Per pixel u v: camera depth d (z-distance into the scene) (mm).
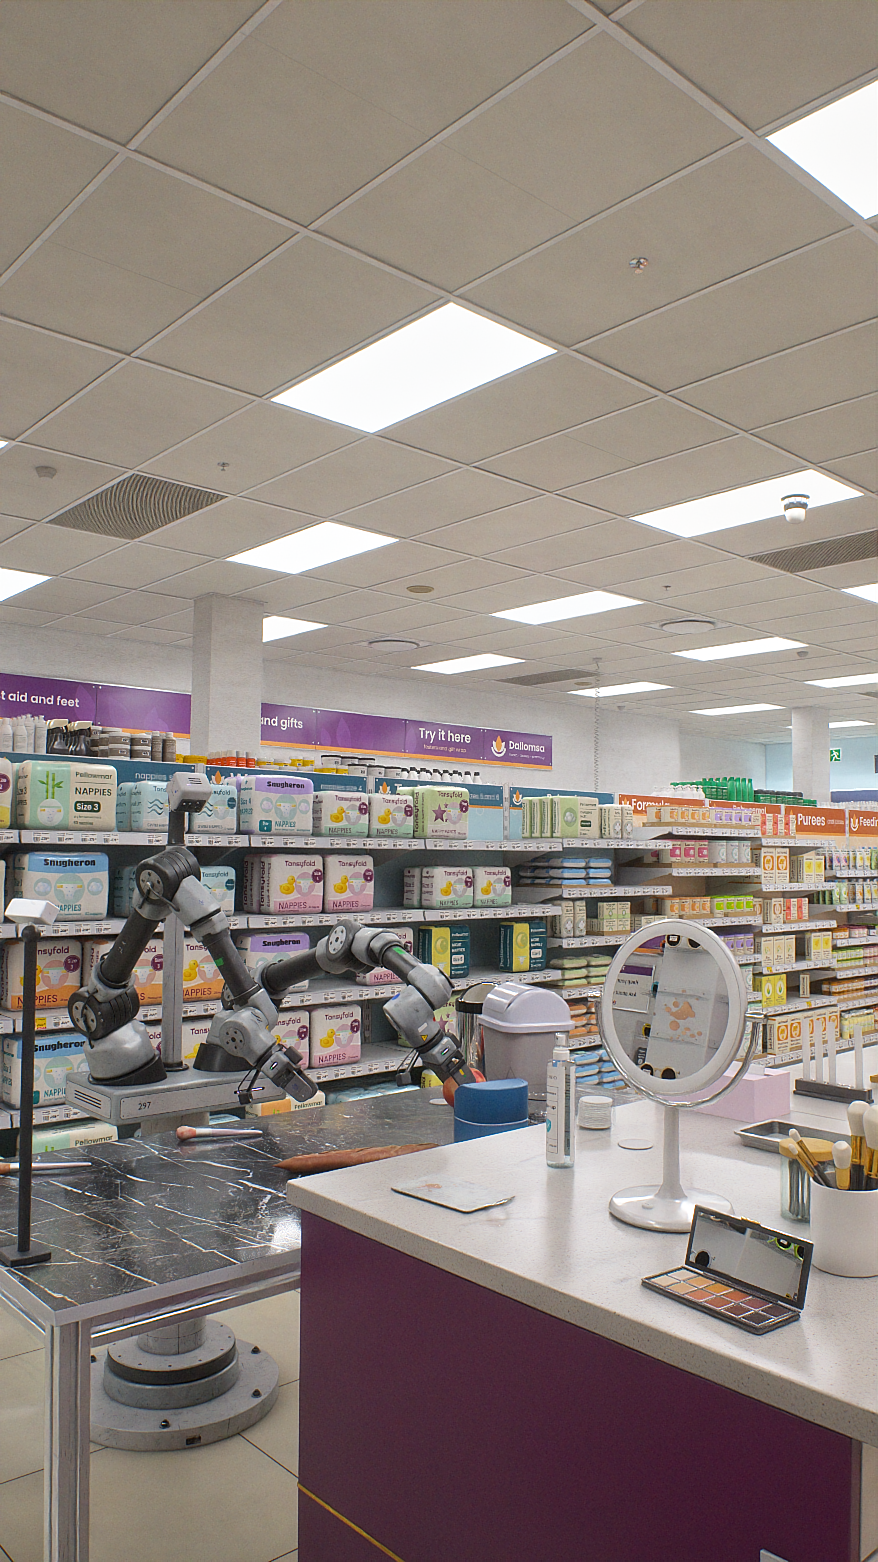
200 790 2803
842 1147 1196
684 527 6429
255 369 4379
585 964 5609
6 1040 3738
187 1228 1716
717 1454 1020
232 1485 2356
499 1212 1434
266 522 6441
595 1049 5634
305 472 5583
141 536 6724
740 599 8243
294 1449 2511
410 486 5775
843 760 17780
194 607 8416
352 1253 1445
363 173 3082
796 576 7507
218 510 6219
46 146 2953
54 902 3784
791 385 4466
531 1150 1740
